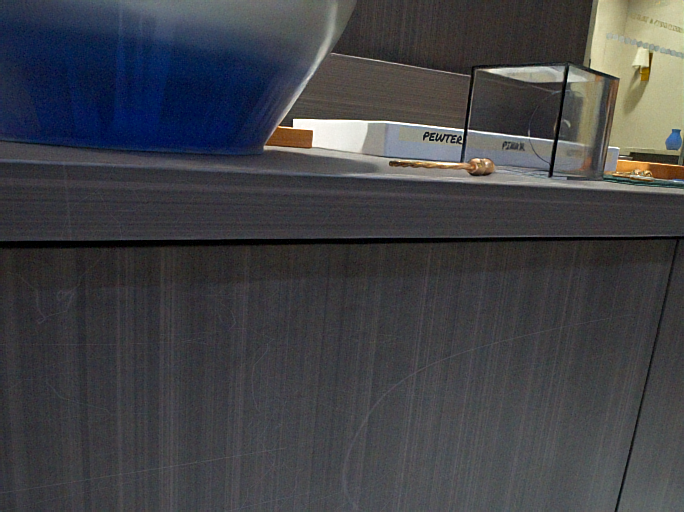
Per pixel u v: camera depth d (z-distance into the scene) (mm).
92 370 225
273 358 262
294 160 317
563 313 350
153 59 247
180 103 269
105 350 226
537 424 364
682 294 407
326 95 774
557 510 399
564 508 402
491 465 353
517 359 340
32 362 214
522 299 330
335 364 279
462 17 896
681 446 461
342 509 304
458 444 334
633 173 604
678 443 458
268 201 222
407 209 253
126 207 198
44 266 208
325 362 276
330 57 764
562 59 1014
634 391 408
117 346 228
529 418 359
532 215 290
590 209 310
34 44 232
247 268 246
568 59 1020
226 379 254
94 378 226
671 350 418
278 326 260
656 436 438
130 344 230
